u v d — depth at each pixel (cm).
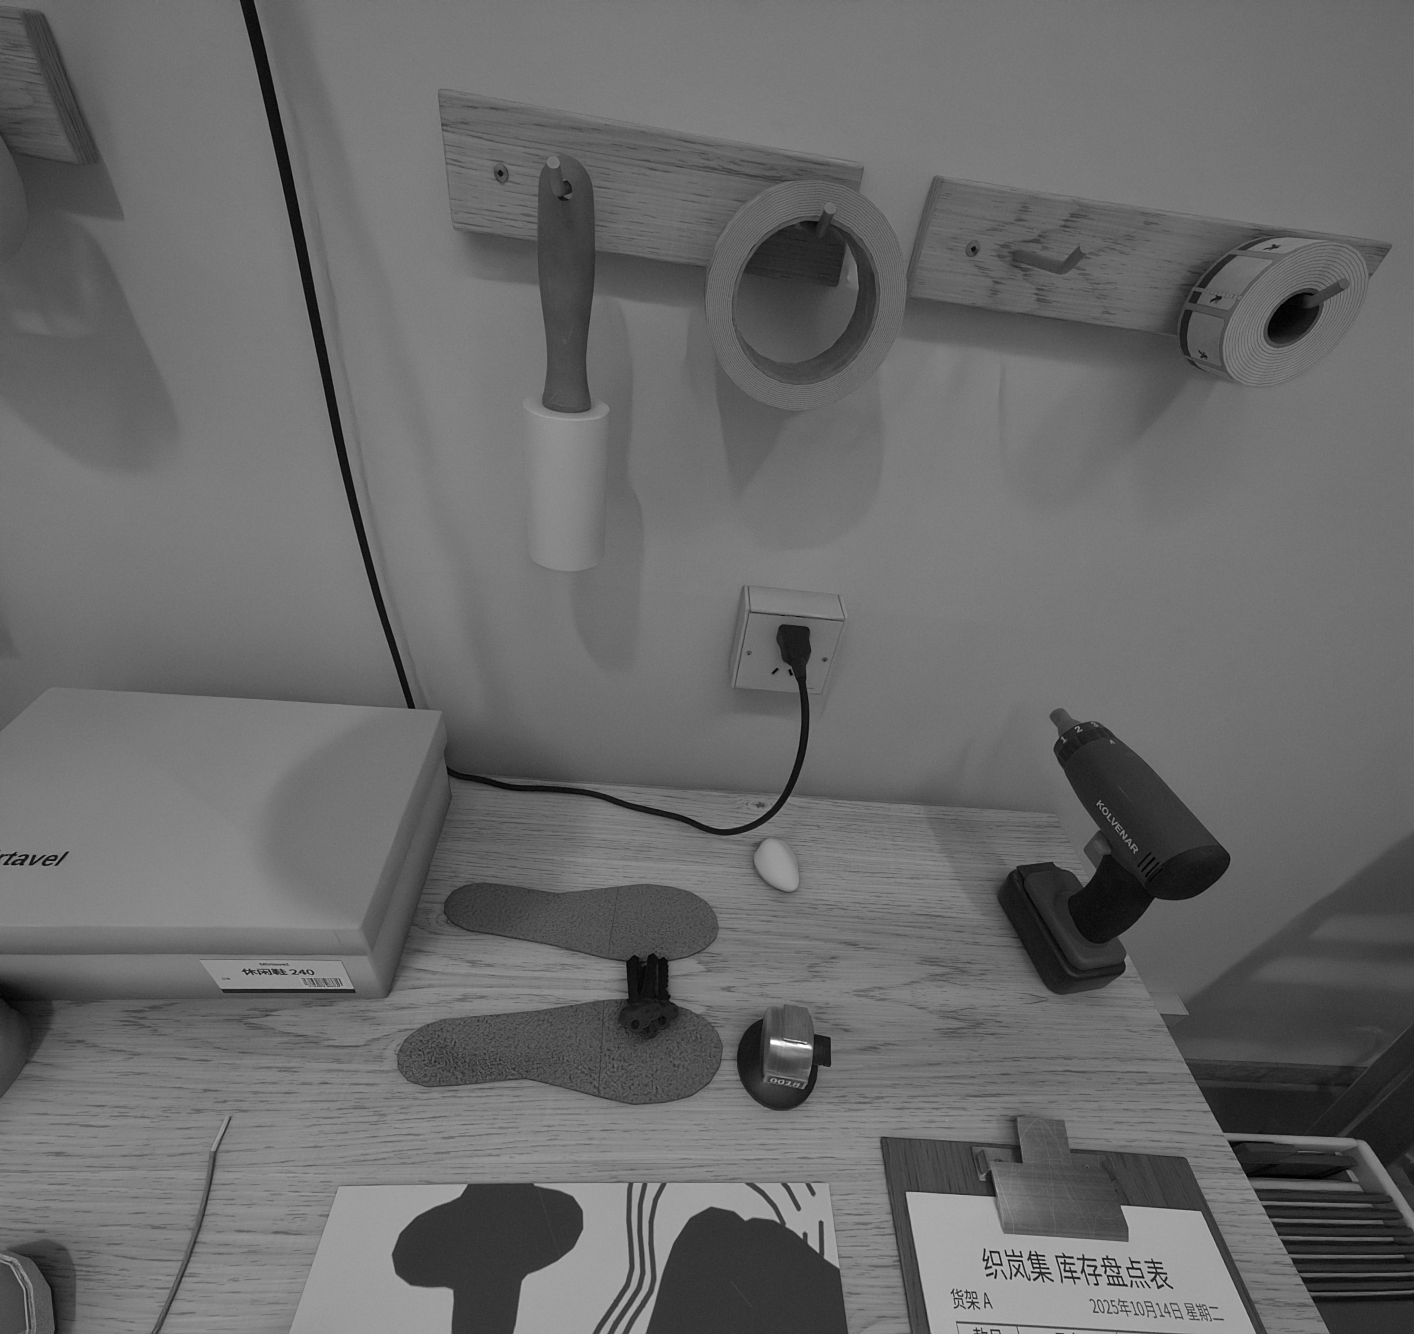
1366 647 61.9
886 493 50.5
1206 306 38.1
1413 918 94.4
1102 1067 53.0
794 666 50.9
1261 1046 123.7
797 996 54.0
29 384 43.8
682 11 33.4
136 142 36.1
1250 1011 113.7
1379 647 62.0
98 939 41.4
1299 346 37.5
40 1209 39.0
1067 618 58.7
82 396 44.3
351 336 42.3
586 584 54.9
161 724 52.3
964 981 56.9
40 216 38.1
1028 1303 41.2
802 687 49.1
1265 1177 82.3
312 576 53.5
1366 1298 69.8
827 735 67.2
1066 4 33.9
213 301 40.9
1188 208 39.5
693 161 35.7
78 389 44.0
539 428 38.4
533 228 37.4
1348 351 45.0
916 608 57.5
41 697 52.8
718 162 35.8
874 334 36.0
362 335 42.3
